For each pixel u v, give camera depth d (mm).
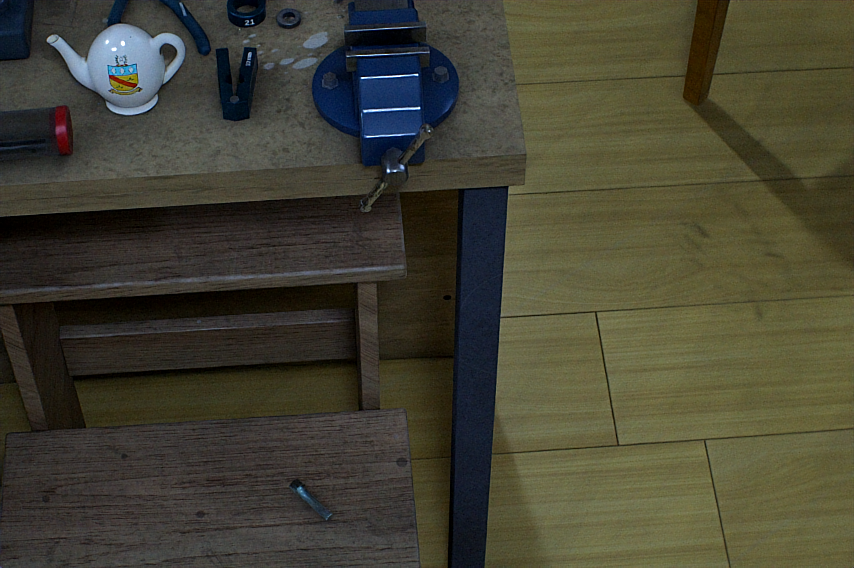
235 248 1609
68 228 1623
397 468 1764
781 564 1982
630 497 2034
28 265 1597
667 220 2280
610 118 2385
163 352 1927
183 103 1375
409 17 1324
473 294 1498
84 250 1608
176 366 1950
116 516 1729
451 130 1359
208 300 2022
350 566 1698
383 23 1320
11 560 1699
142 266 1597
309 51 1409
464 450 1690
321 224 1626
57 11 1436
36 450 1774
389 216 1632
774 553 1990
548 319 2185
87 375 2118
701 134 2369
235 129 1359
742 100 2407
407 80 1291
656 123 2380
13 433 1786
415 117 1295
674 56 2456
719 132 2371
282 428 1791
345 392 2119
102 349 1914
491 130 1359
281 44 1414
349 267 1597
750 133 2371
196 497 1743
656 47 2466
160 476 1757
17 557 1701
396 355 2136
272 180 1346
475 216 1418
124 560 1700
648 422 2095
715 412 2104
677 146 2356
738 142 2361
